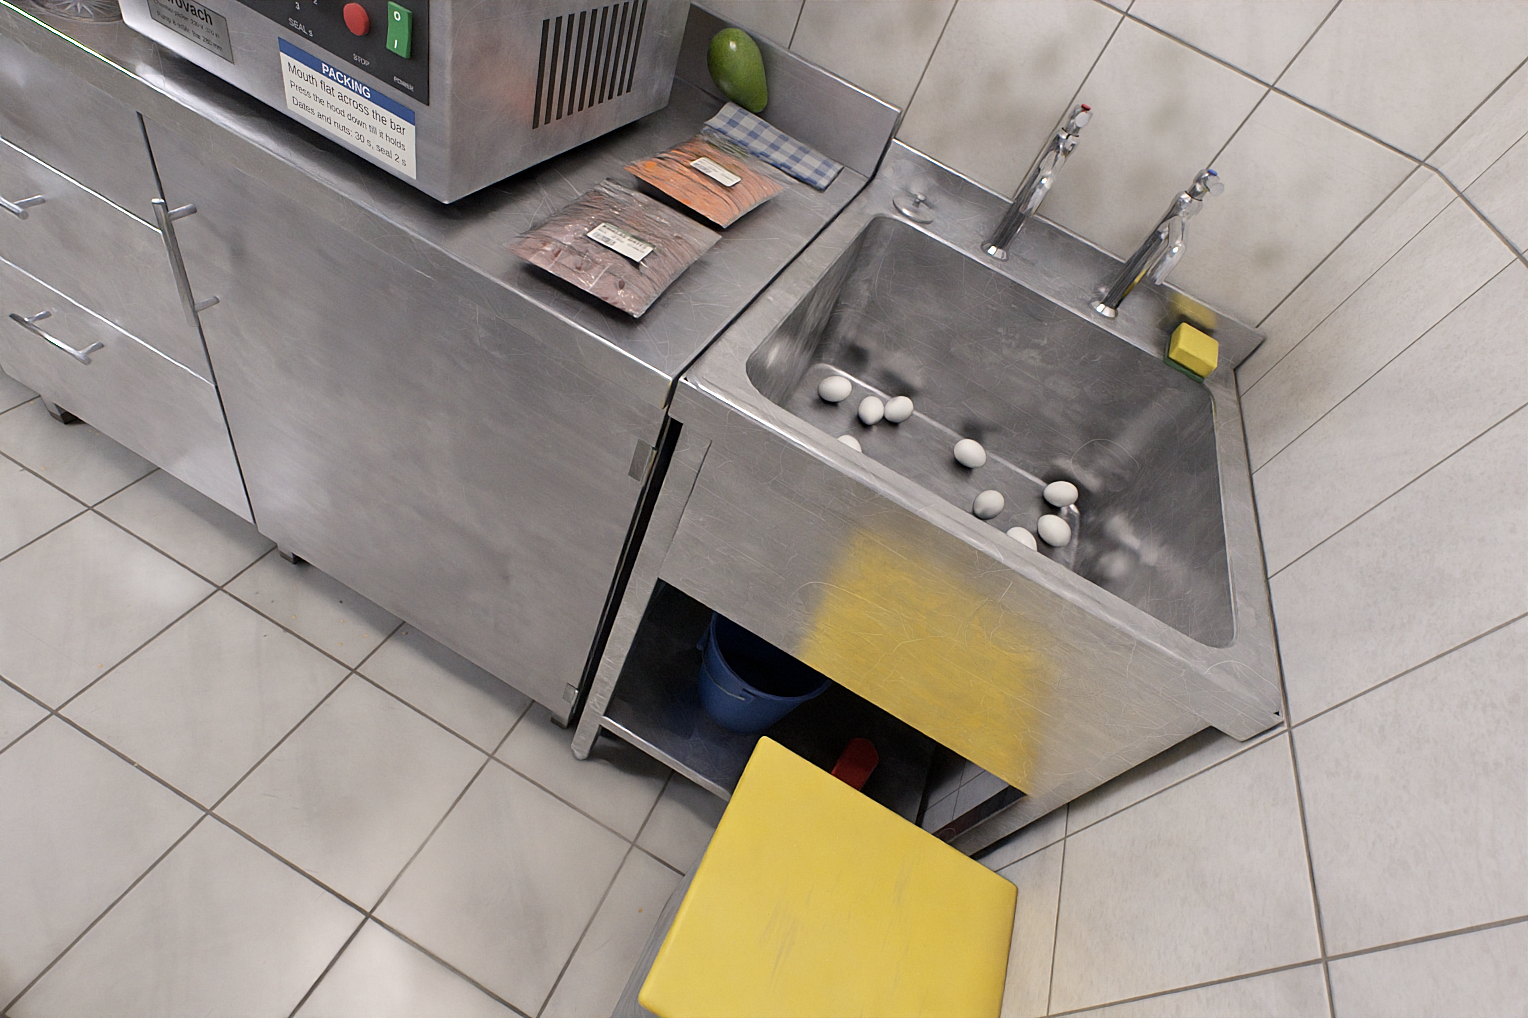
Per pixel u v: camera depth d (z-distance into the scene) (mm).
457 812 1229
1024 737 786
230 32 679
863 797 888
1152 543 926
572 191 825
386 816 1193
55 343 1075
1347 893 501
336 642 1347
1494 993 396
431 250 690
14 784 1070
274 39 664
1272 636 707
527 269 706
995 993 789
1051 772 803
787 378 1042
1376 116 867
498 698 1374
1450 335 702
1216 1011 546
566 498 872
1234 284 1031
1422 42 816
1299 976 501
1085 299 1079
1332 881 516
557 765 1329
